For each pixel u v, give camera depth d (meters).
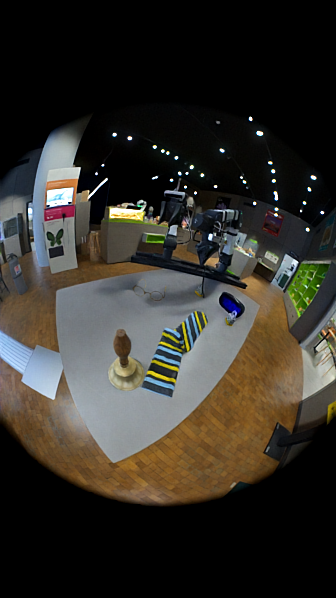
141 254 0.817
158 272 0.684
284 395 0.693
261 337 1.504
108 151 2.038
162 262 0.712
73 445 0.243
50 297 1.263
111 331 0.312
